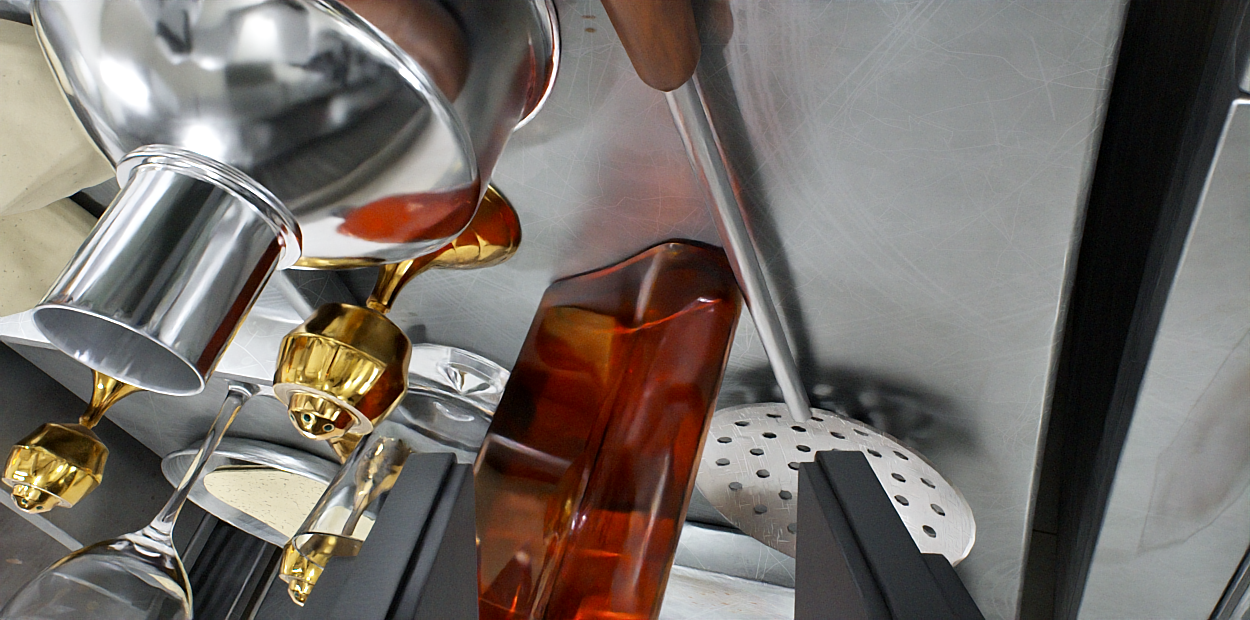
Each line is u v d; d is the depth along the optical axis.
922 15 0.258
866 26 0.266
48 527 0.750
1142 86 0.508
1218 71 0.281
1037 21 0.251
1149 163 0.422
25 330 0.538
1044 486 0.855
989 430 0.413
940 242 0.327
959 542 0.446
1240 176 0.274
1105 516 0.444
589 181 0.352
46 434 0.565
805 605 0.123
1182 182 0.318
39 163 0.353
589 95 0.316
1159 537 0.445
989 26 0.256
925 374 0.392
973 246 0.324
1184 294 0.316
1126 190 0.513
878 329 0.376
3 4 0.366
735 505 0.500
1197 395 0.356
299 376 0.338
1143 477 0.409
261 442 0.681
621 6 0.253
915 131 0.291
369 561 0.099
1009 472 0.436
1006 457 0.427
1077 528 0.580
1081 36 0.252
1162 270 0.337
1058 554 0.738
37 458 0.555
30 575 0.885
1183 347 0.337
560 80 0.314
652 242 0.371
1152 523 0.437
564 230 0.381
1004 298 0.341
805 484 0.121
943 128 0.287
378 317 0.352
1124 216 0.504
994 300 0.343
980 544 0.503
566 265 0.401
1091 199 0.831
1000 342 0.362
